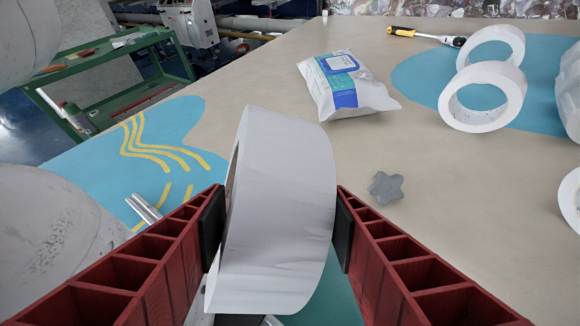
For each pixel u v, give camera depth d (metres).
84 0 1.456
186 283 0.069
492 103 0.452
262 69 0.732
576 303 0.218
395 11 0.940
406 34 0.749
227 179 0.171
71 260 0.113
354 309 0.238
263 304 0.099
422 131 0.421
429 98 0.493
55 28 0.129
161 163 0.456
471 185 0.326
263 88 0.634
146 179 0.428
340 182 0.361
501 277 0.241
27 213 0.097
